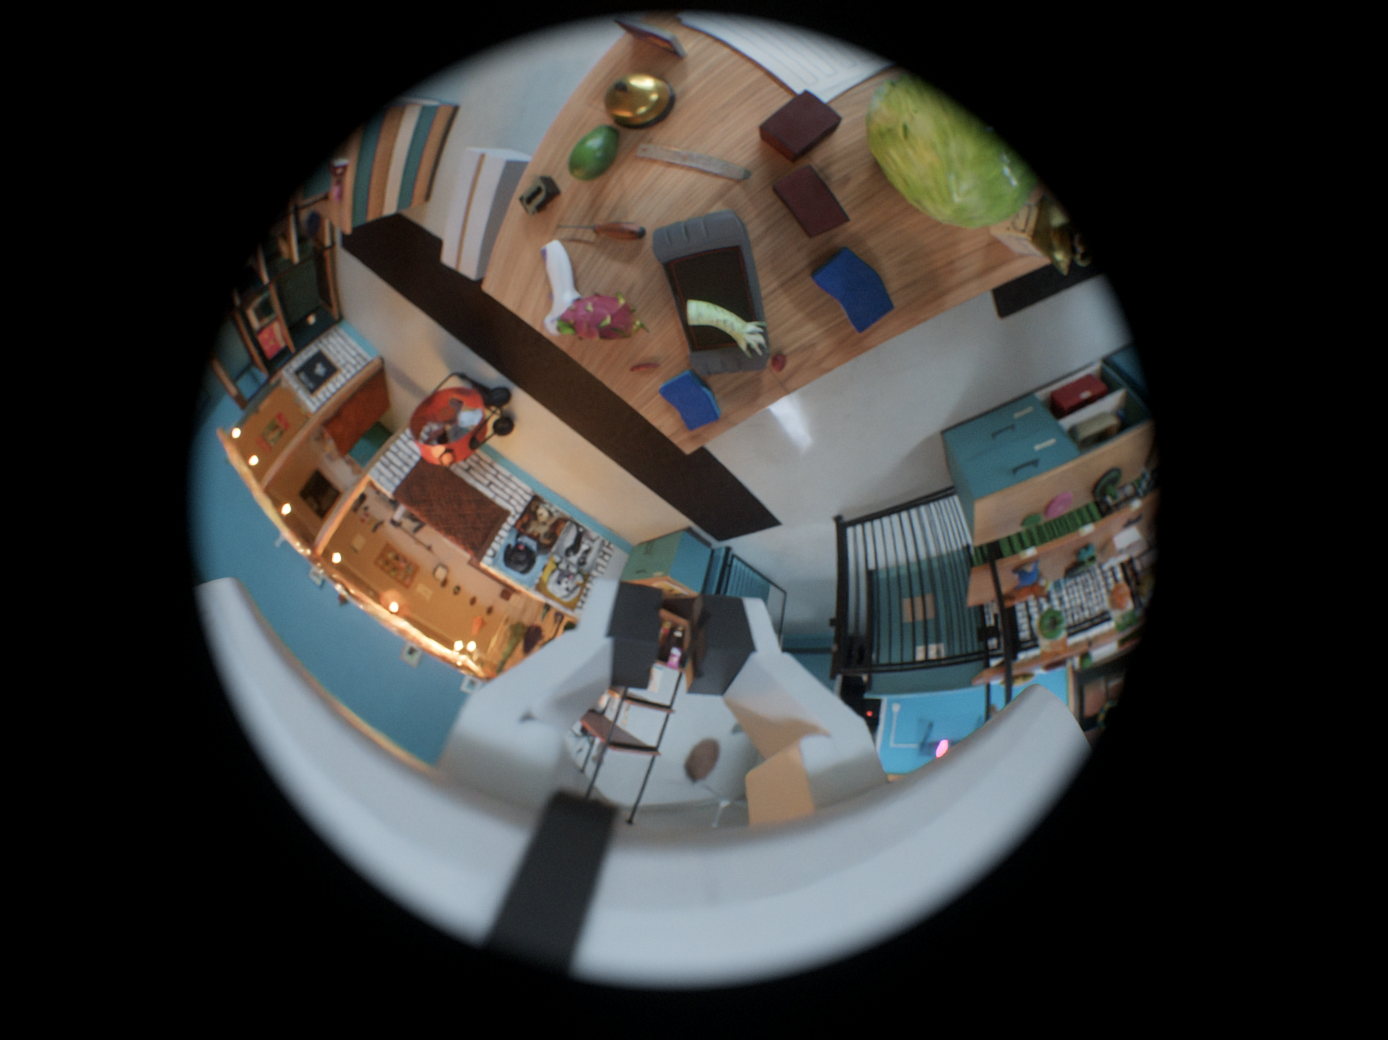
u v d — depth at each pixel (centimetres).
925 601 110.2
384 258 87.2
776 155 14.3
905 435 122.2
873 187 13.2
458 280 111.1
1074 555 31.4
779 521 219.9
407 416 265.5
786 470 175.5
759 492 200.5
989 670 41.2
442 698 155.1
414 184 41.7
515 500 265.6
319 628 94.0
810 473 170.5
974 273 14.1
